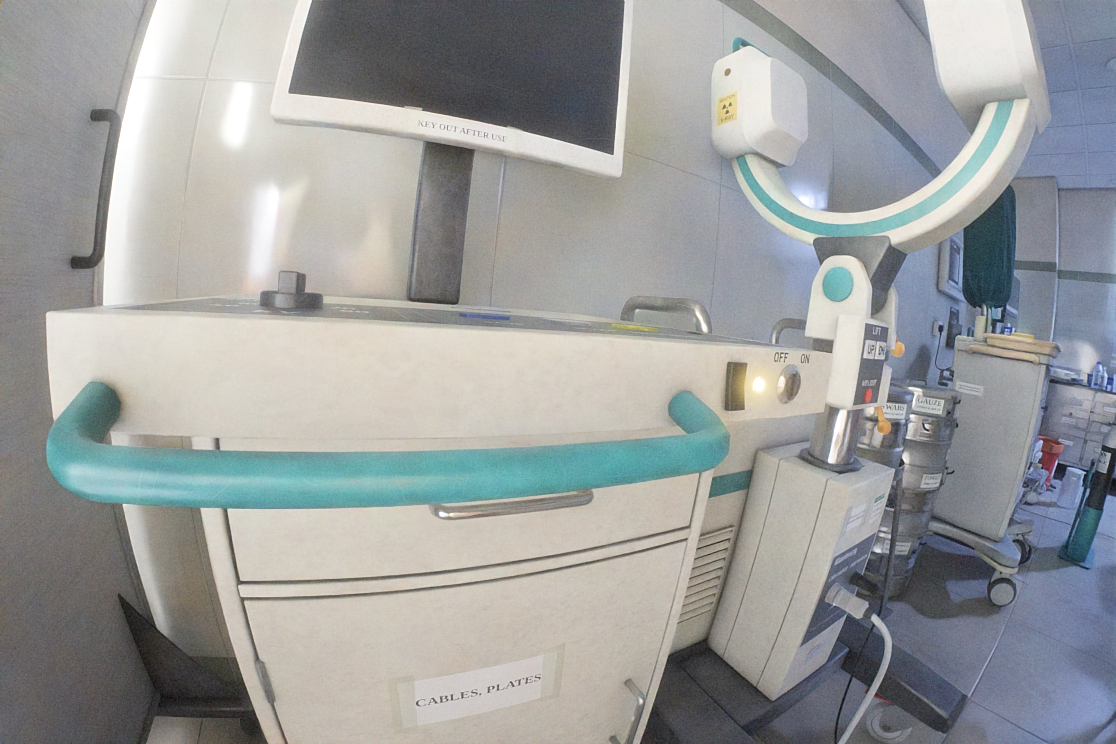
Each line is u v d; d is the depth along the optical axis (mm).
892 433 989
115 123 389
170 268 586
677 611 449
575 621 384
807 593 623
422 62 501
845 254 653
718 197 1079
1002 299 1300
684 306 719
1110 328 2281
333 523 277
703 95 1015
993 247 1222
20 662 207
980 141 422
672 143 992
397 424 200
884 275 624
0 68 181
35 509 304
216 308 201
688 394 266
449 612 324
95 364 132
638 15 899
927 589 1228
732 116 818
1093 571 1034
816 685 710
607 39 609
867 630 803
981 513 1211
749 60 770
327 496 138
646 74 933
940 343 2055
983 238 1253
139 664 465
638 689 420
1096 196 2299
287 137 642
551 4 560
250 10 555
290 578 266
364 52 466
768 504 729
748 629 724
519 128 575
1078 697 513
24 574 259
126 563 511
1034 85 324
